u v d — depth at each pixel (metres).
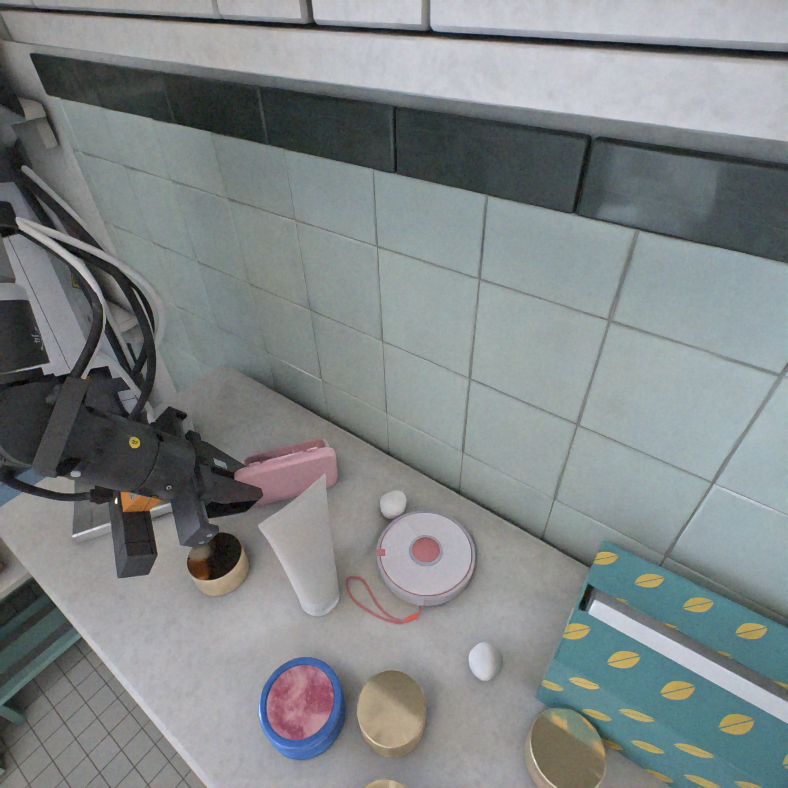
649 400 0.385
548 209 0.352
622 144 0.299
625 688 0.347
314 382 0.686
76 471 0.374
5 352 0.332
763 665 0.355
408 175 0.403
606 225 0.332
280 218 0.536
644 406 0.391
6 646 1.161
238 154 0.520
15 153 0.391
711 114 0.138
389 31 0.191
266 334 0.693
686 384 0.360
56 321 0.460
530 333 0.419
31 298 0.445
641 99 0.146
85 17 0.284
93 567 0.523
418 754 0.394
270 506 0.572
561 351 0.410
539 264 0.378
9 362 0.334
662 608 0.387
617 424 0.416
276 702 0.395
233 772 0.389
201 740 0.406
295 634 0.465
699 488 0.402
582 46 0.151
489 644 0.431
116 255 0.875
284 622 0.474
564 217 0.347
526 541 0.528
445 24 0.167
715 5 0.125
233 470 0.509
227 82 0.471
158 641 0.465
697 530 0.426
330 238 0.505
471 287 0.430
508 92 0.168
